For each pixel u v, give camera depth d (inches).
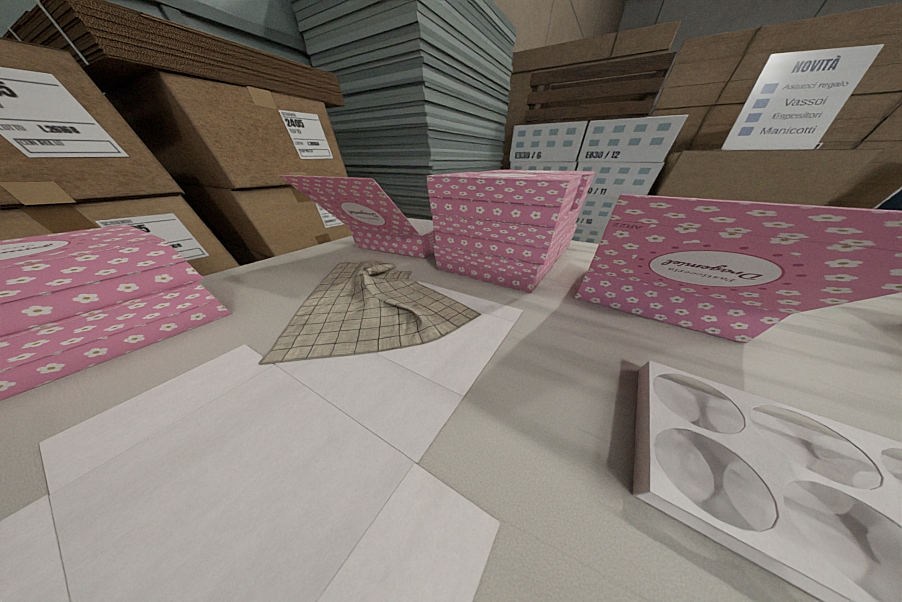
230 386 9.78
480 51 38.35
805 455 7.56
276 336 12.66
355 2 29.57
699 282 10.89
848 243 6.37
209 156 21.14
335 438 7.97
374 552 5.66
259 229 26.18
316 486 6.80
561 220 14.99
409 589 5.17
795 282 8.52
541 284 18.07
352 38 32.29
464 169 47.41
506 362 11.09
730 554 5.70
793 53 35.51
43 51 13.52
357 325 13.34
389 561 5.53
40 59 13.52
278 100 22.94
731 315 11.74
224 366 10.72
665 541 5.89
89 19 14.13
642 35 46.87
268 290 17.11
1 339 8.71
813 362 11.15
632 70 40.17
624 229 9.38
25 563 5.49
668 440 7.96
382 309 14.72
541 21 93.79
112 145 16.36
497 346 11.93
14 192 14.18
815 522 6.16
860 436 7.30
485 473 7.15
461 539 5.86
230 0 29.59
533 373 10.52
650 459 6.72
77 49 15.69
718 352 11.71
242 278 18.82
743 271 9.03
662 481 6.26
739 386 9.95
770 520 6.19
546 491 6.77
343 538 5.86
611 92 42.92
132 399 9.24
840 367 10.88
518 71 58.95
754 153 38.81
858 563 5.53
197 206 32.34
